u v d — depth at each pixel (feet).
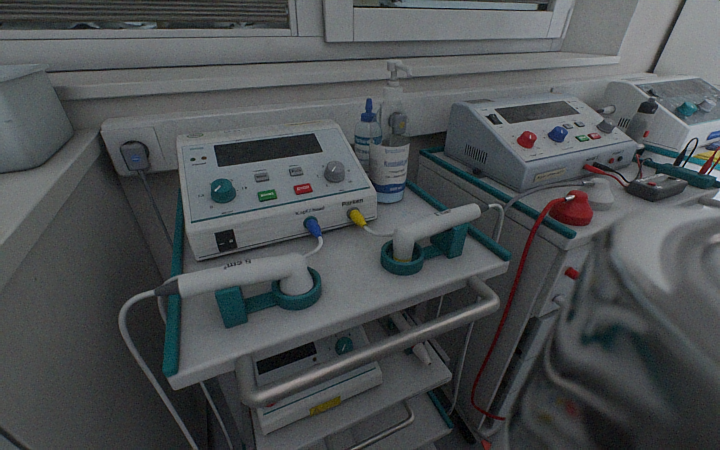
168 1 2.318
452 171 2.300
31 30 2.090
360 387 1.700
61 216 1.307
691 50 3.401
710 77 3.315
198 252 1.384
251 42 2.609
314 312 1.187
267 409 1.550
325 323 1.147
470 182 2.154
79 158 1.515
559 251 1.706
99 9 2.196
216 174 1.538
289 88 2.259
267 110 2.103
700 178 2.076
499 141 2.072
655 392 0.263
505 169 2.075
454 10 3.101
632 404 0.284
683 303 0.270
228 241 1.399
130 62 2.362
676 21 3.578
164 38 2.378
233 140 1.701
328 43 2.851
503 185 2.127
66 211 1.355
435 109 2.632
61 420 1.029
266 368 1.666
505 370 2.281
